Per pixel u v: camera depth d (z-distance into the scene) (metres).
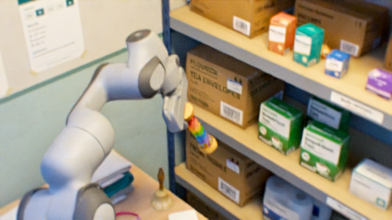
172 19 2.013
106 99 1.320
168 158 2.480
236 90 2.008
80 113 1.149
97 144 1.086
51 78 1.817
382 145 1.988
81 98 1.254
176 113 1.397
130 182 1.889
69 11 1.754
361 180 1.719
